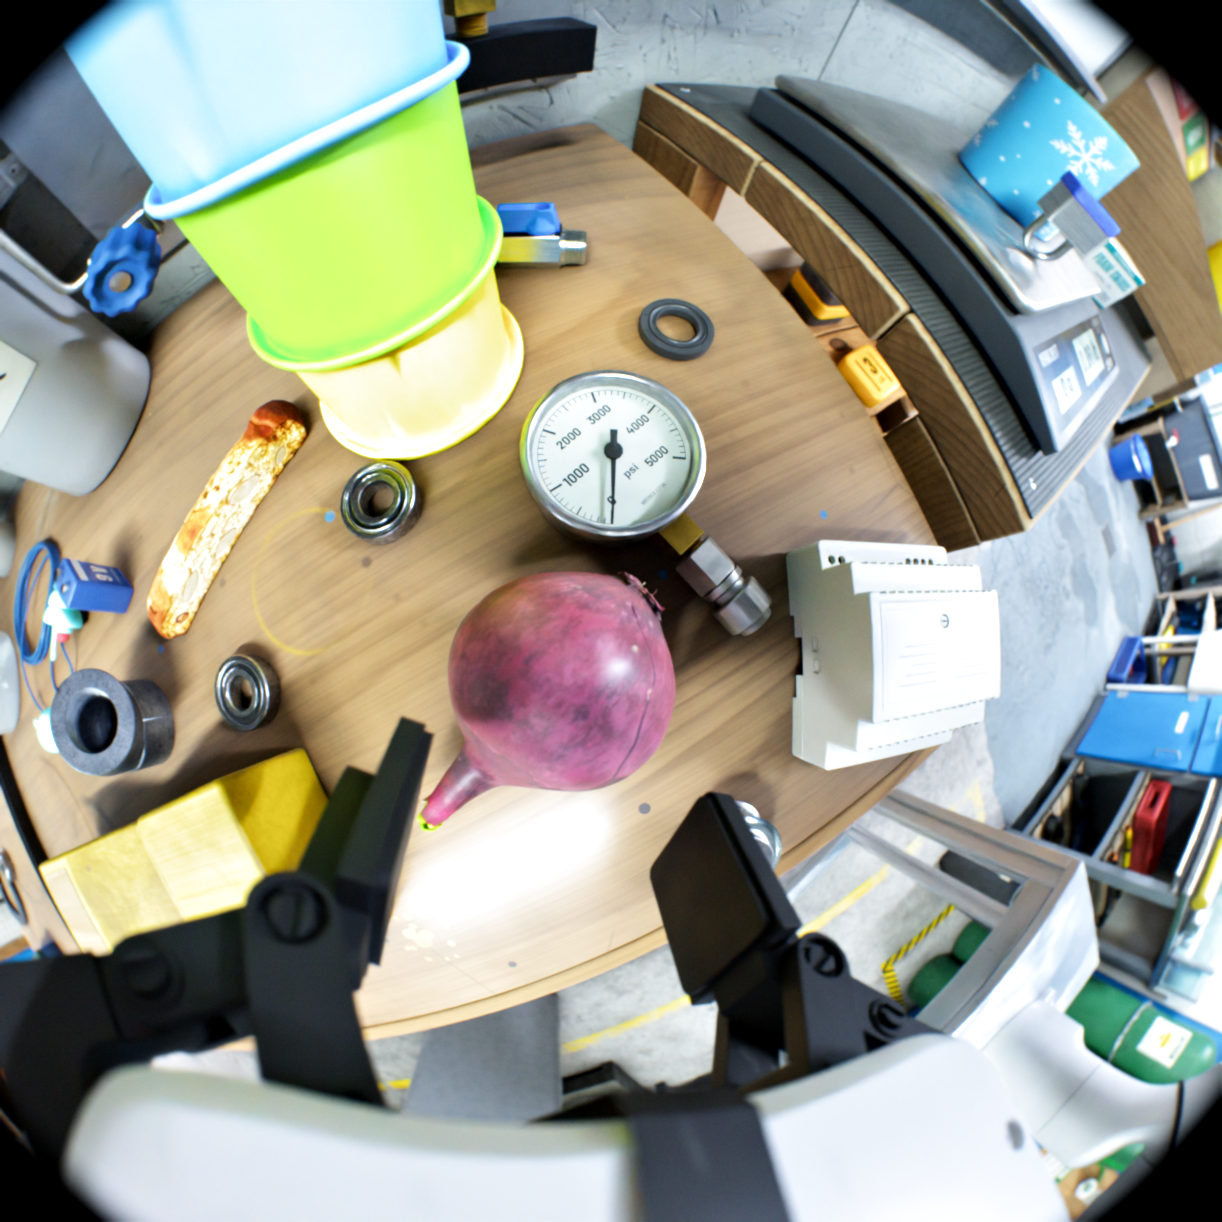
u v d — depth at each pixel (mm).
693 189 234
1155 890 399
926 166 121
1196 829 353
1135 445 1161
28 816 128
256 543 169
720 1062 51
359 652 171
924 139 129
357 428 158
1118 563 1338
